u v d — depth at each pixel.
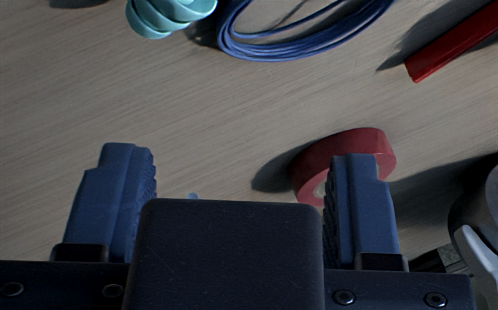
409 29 0.530
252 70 0.508
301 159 0.621
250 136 0.576
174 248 0.168
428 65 0.549
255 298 0.160
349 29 0.488
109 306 0.188
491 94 0.653
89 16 0.419
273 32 0.477
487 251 0.726
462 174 0.777
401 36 0.534
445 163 0.740
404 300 0.196
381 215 0.228
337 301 0.194
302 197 0.639
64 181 0.544
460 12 0.534
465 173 0.778
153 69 0.473
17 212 0.557
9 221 0.564
